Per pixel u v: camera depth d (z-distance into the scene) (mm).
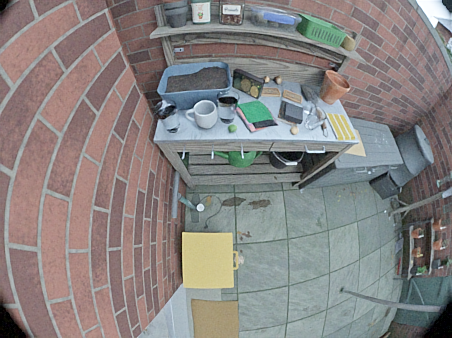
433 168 651
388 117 983
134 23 449
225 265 842
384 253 965
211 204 1304
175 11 359
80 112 237
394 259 883
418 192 888
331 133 618
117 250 336
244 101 676
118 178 404
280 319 808
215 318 833
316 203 1307
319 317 757
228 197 1335
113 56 312
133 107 484
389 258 913
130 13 394
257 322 809
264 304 900
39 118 125
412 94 609
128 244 403
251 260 1095
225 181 1206
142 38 535
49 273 89
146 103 587
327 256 1070
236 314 854
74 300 110
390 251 955
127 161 461
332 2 328
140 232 501
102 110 317
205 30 430
